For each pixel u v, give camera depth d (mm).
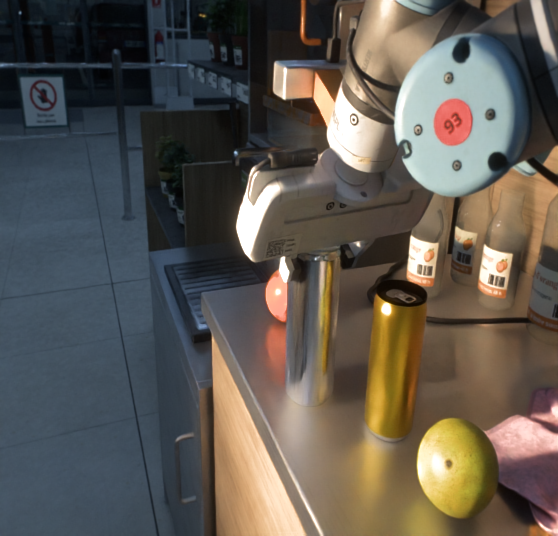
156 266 1347
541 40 230
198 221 1524
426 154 253
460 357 687
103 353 2438
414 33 354
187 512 1197
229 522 863
